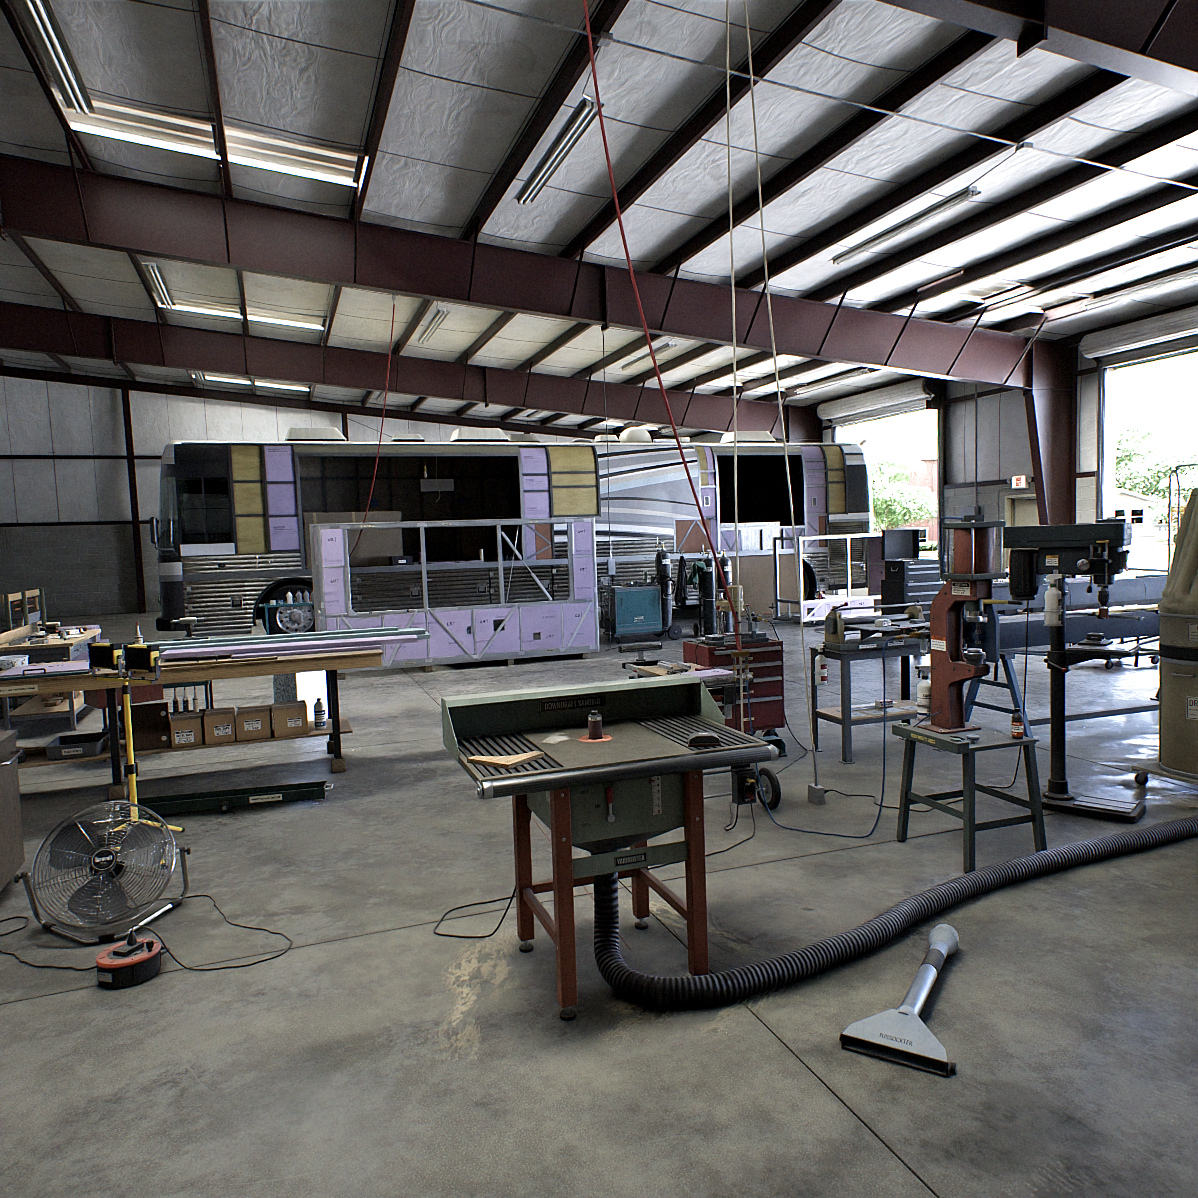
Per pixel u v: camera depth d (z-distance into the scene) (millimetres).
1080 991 3374
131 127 9848
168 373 23745
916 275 12945
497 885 4538
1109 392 15211
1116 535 5131
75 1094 2967
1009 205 10366
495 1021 3279
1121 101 8147
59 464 24045
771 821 5377
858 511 18865
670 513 17408
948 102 8269
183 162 10504
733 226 11011
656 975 3570
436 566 15930
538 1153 2585
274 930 4120
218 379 24317
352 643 7053
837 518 18701
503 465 18679
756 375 20116
